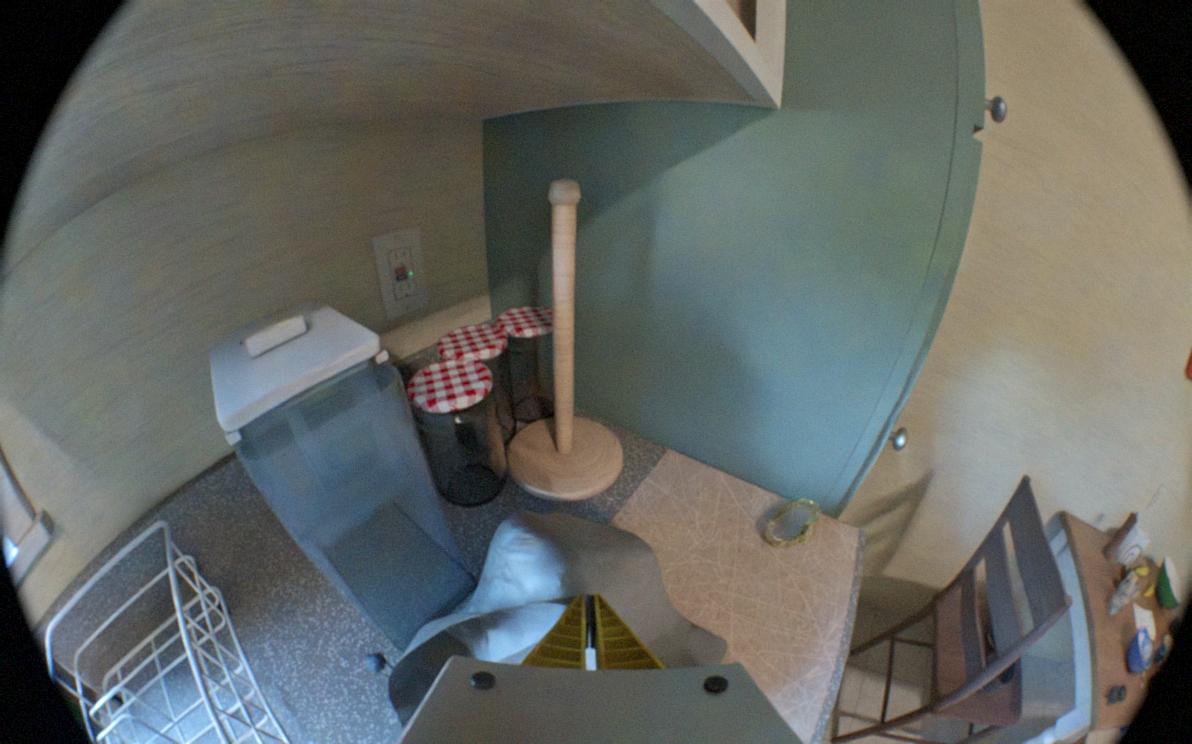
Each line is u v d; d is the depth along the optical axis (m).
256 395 0.135
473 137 0.428
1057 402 0.478
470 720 0.053
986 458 0.672
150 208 0.130
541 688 0.069
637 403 0.503
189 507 0.228
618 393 0.515
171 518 0.205
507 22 0.116
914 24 0.128
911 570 0.936
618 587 0.248
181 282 0.192
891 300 0.271
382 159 0.339
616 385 0.510
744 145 0.284
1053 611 0.217
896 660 0.864
